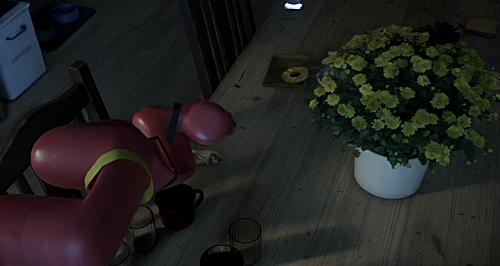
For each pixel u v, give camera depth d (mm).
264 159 1516
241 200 1407
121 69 3125
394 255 1270
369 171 1362
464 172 1459
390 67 1179
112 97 2934
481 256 1261
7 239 622
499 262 1248
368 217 1355
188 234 1331
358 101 1230
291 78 1761
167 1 3704
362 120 1177
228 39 1999
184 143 968
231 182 1455
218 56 1937
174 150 952
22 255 620
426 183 1434
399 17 2059
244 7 2097
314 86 1756
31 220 622
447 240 1297
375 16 2069
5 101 2933
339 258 1268
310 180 1453
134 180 680
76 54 3253
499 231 1313
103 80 3051
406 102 1180
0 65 2784
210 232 1334
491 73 1755
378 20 2047
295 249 1290
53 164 703
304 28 2019
